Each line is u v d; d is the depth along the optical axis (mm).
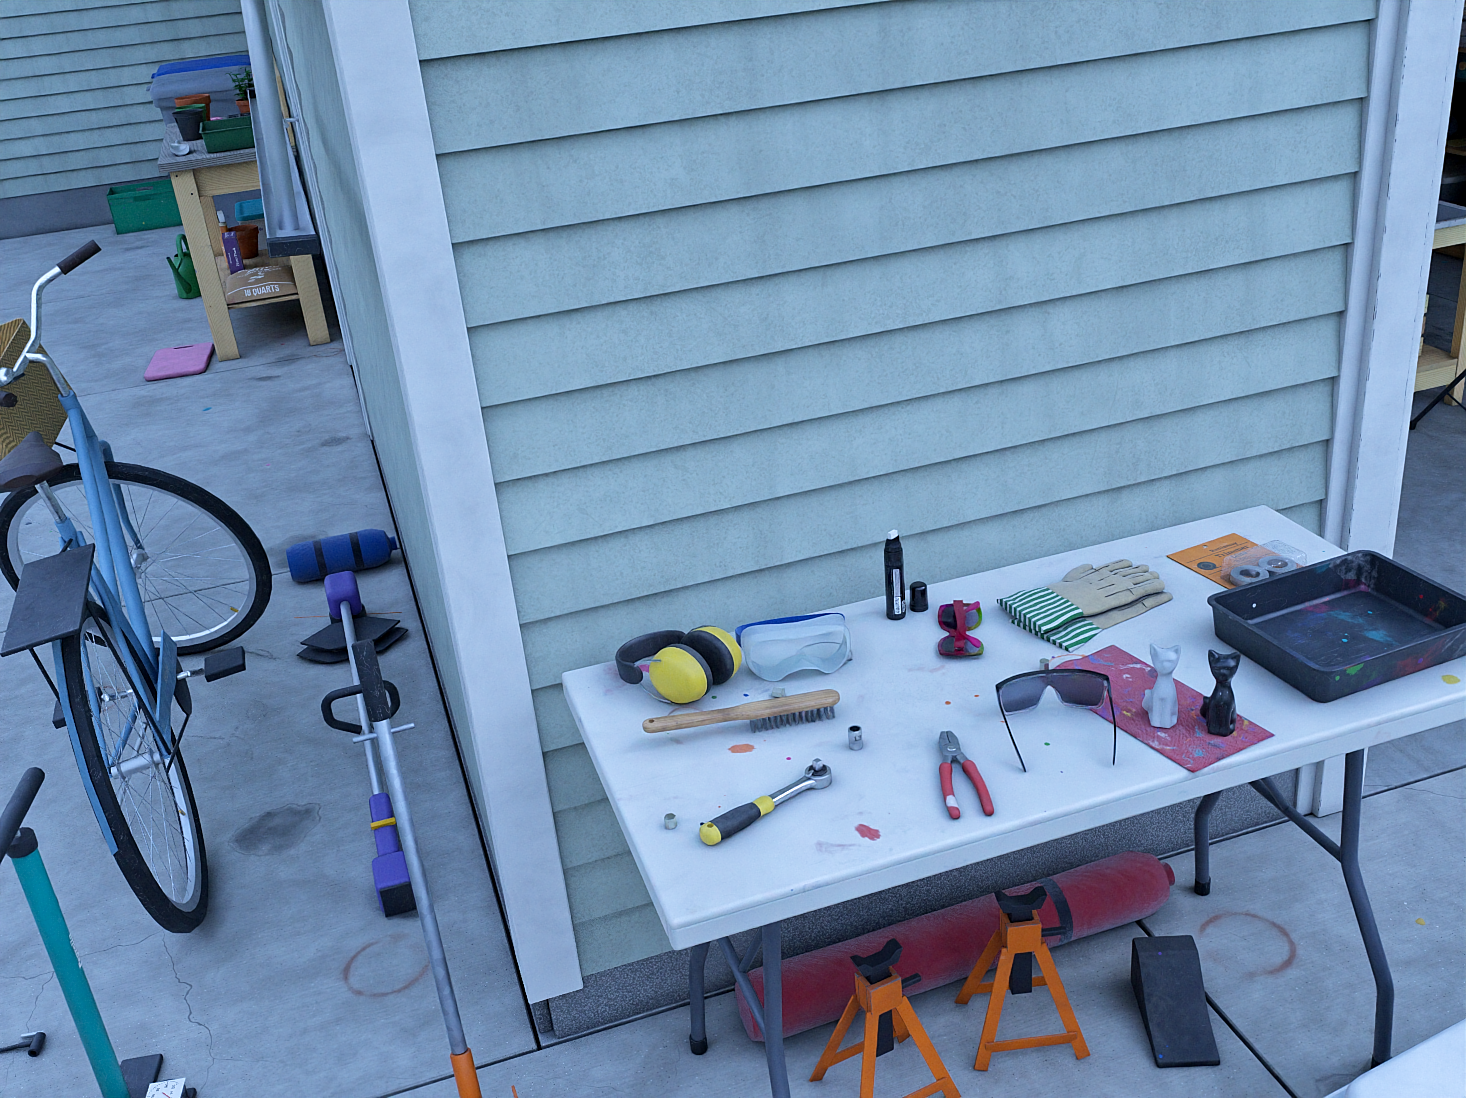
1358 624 2026
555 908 2330
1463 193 6525
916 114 2005
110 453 3414
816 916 2531
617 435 2048
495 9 1772
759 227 1996
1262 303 2316
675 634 2100
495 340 1942
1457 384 4574
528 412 1998
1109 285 2206
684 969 2482
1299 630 2025
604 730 1954
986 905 2491
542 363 1971
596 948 2406
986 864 2613
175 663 3128
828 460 2175
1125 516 2402
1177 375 2322
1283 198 2256
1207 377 2340
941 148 2031
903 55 1961
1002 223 2107
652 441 2067
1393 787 2882
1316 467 2494
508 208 1872
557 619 2143
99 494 3259
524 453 2014
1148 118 2116
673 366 2030
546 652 2153
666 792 1812
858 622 2163
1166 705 1823
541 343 1963
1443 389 4737
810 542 2221
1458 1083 1746
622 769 1866
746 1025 2397
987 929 2460
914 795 1761
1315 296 2343
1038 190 2109
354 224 2770
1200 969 2363
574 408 2017
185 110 6343
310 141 4673
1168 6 2060
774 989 1873
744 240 1995
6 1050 2537
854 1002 2215
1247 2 2096
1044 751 1821
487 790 2201
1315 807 2807
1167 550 2287
